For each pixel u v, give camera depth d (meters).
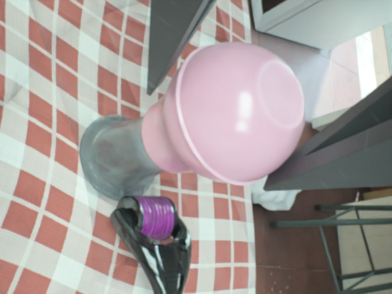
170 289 0.194
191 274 0.235
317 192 1.773
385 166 0.134
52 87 0.210
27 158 0.195
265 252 1.518
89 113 0.219
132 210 0.202
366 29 1.854
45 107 0.206
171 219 0.209
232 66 0.148
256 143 0.147
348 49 2.186
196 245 0.241
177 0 0.127
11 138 0.193
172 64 0.158
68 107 0.213
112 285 0.206
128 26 0.246
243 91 0.144
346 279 1.684
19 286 0.181
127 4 0.248
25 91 0.201
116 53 0.236
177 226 0.212
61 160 0.205
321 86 1.963
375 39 2.393
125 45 0.241
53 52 0.214
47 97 0.207
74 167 0.208
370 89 2.233
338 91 2.041
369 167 0.137
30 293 0.183
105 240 0.209
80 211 0.205
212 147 0.149
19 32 0.206
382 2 1.643
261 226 1.534
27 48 0.206
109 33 0.235
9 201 0.186
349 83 2.119
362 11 1.693
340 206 1.648
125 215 0.200
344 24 1.783
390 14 1.747
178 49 0.145
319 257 1.690
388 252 1.627
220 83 0.146
